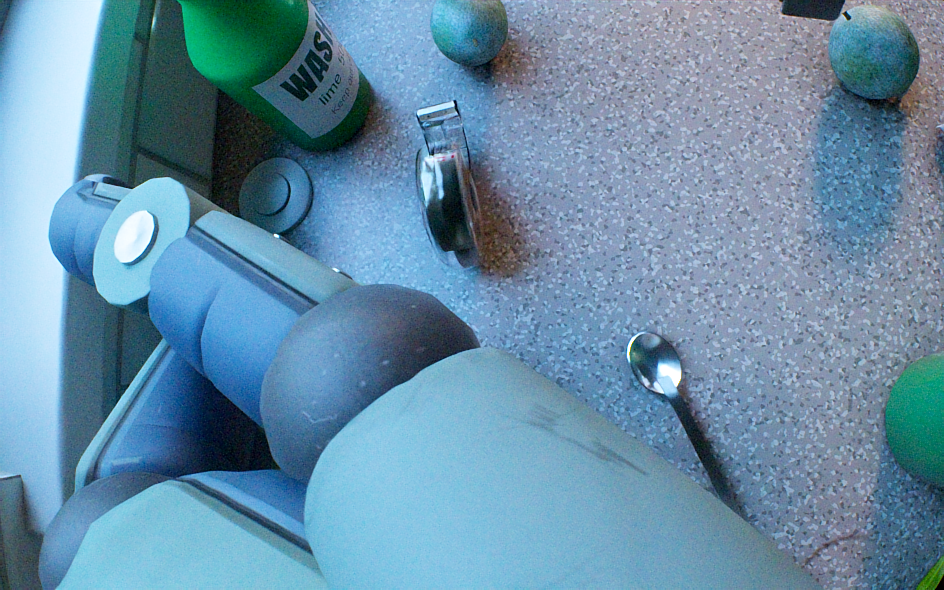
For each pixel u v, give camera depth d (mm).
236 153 370
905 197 262
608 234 300
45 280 217
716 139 292
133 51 292
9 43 255
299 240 347
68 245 53
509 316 307
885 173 266
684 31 305
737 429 269
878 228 264
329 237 342
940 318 249
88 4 239
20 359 216
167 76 322
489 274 313
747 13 297
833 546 247
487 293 312
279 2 241
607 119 309
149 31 307
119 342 276
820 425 258
